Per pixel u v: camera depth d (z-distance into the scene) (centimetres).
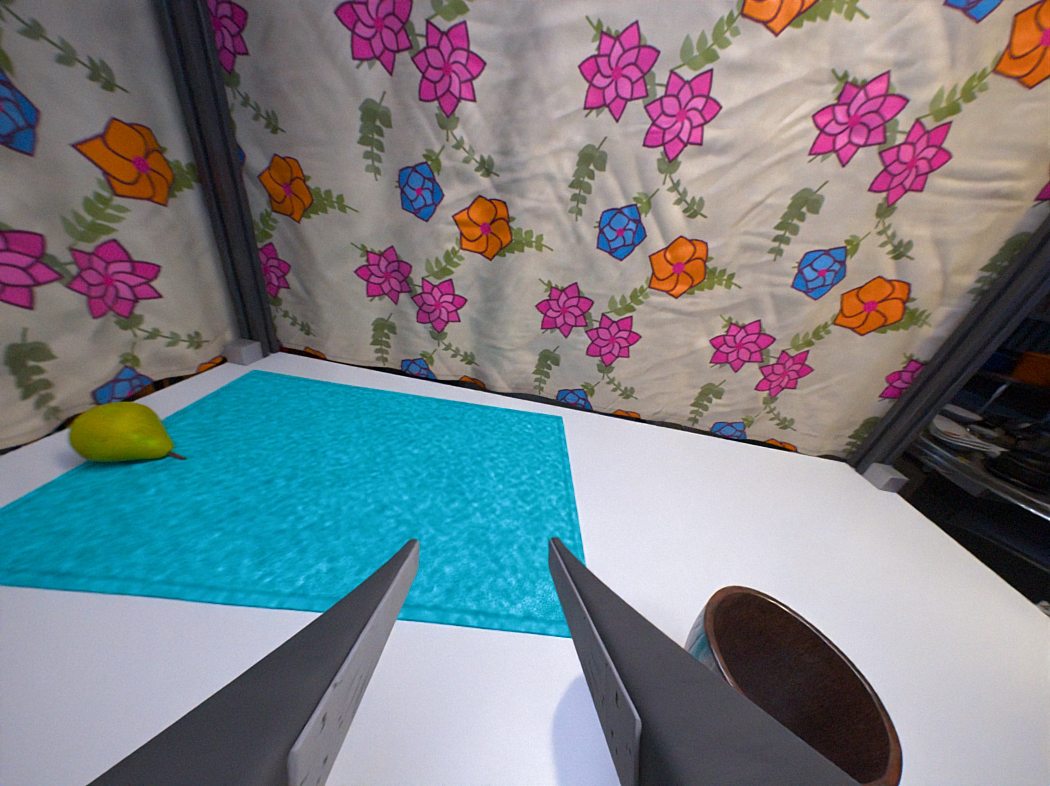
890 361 59.4
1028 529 119.6
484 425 57.0
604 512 44.7
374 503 39.0
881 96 44.0
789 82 44.2
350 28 45.1
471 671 26.9
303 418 50.2
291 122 49.9
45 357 39.7
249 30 46.5
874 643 35.1
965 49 40.8
